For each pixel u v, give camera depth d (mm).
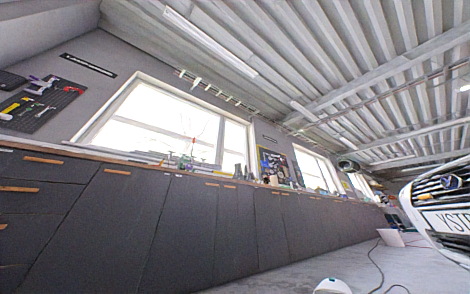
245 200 1517
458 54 2728
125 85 2118
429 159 7186
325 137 5592
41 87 1443
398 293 877
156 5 2043
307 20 2269
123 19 2180
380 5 2075
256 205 1572
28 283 604
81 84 1699
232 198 1432
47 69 1569
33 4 1380
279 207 1778
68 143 1339
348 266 1370
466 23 2273
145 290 786
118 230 842
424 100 3790
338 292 421
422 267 1315
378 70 2969
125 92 2140
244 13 2182
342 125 4865
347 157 7493
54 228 713
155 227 952
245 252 1230
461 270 1229
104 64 2016
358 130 5061
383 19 2222
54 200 757
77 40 1957
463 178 580
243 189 1578
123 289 744
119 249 806
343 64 2930
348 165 7528
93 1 1895
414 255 1721
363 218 3285
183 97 2837
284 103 3905
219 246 1129
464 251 651
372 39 2524
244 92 3471
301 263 1481
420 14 2220
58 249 689
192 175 1293
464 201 550
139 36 2437
